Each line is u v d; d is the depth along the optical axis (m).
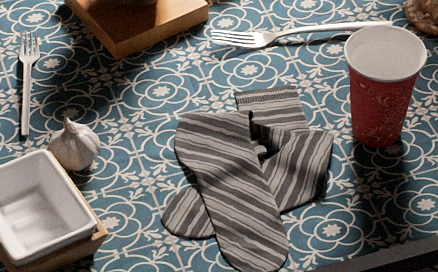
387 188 1.280
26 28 1.445
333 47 1.419
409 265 1.275
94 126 1.341
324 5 1.467
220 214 1.253
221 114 1.329
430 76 1.387
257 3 1.470
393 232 1.242
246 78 1.387
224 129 1.318
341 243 1.233
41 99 1.368
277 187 1.278
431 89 1.373
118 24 1.412
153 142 1.325
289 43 1.424
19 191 1.249
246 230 1.241
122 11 1.426
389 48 1.292
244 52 1.415
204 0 1.474
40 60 1.409
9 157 1.312
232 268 1.214
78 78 1.389
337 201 1.269
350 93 1.289
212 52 1.415
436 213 1.257
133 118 1.348
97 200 1.272
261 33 1.431
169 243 1.235
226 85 1.380
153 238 1.239
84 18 1.439
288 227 1.247
